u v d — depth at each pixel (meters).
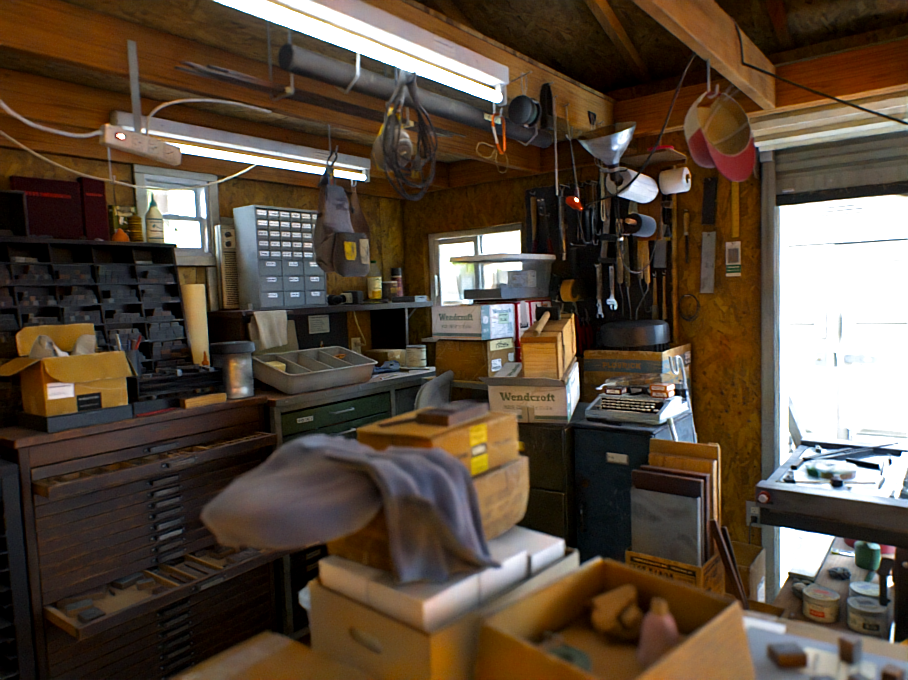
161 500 2.314
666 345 2.848
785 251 2.891
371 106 2.448
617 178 2.415
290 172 3.356
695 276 3.030
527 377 2.277
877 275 3.764
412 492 0.973
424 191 1.736
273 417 2.675
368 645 1.111
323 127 2.901
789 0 2.539
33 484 1.993
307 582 2.960
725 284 2.953
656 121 2.585
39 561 2.018
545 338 2.335
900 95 2.224
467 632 1.040
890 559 1.836
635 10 2.735
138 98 1.758
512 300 3.064
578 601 1.095
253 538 0.886
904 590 1.782
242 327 2.868
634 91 3.133
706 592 1.003
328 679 0.908
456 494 1.077
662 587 1.054
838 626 1.960
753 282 2.881
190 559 2.397
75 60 1.634
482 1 2.847
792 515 1.971
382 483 0.959
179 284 2.716
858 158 2.565
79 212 2.551
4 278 2.224
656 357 2.722
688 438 2.526
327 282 3.613
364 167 3.195
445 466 1.079
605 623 1.001
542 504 2.450
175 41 1.839
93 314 2.426
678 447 2.038
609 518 2.359
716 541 1.924
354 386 2.993
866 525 1.814
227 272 3.049
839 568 2.278
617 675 0.925
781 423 2.887
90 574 2.137
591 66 3.127
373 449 1.231
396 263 4.050
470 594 1.088
